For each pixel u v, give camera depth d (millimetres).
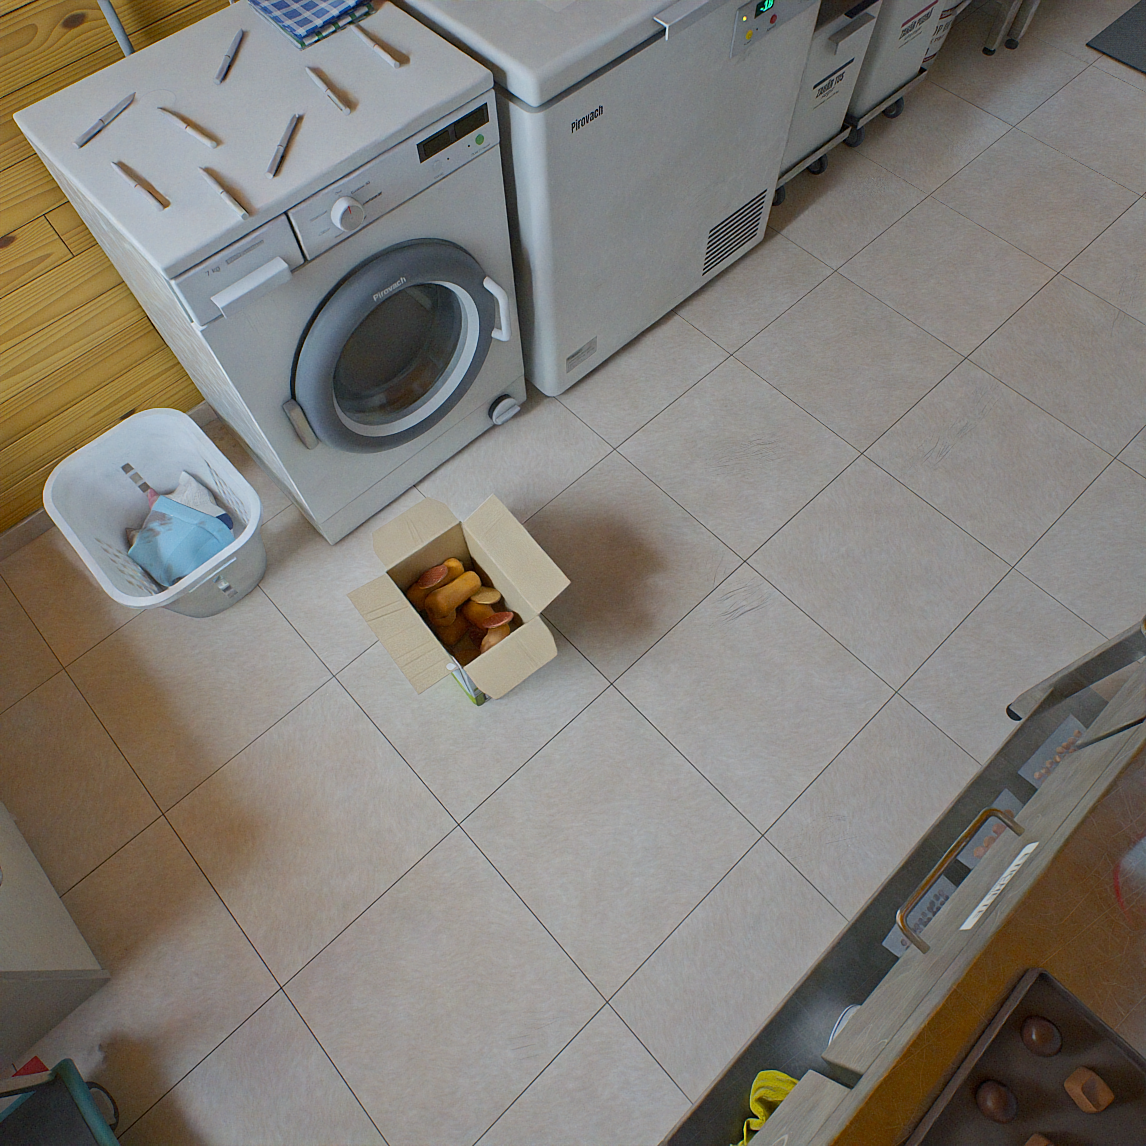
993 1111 605
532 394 2047
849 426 1981
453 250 1440
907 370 2051
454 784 1627
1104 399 1998
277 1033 1444
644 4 1333
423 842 1580
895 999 746
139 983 1484
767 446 1962
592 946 1493
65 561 1871
